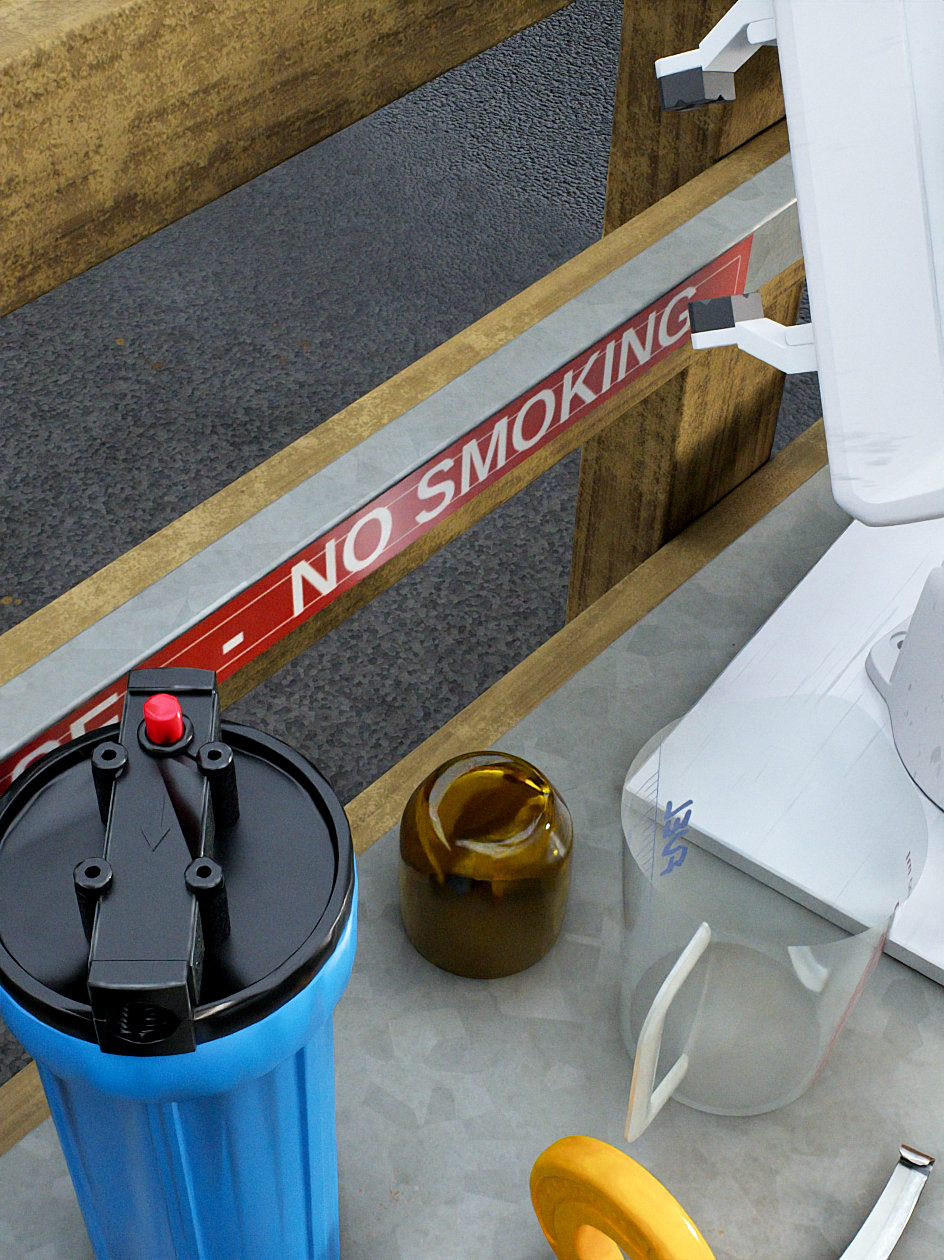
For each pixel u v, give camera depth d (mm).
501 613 2057
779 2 522
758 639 988
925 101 504
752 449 1268
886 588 1016
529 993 854
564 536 2142
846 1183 795
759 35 536
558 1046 835
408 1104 814
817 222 528
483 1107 814
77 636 636
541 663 1160
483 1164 796
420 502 715
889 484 530
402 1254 768
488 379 735
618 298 772
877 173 514
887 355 523
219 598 650
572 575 1324
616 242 965
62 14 588
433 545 925
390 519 704
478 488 743
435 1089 819
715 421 1199
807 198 529
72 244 632
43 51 580
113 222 641
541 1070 827
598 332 757
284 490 831
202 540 808
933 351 515
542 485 2200
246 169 678
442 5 714
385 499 694
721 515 1255
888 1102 822
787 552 1054
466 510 932
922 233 510
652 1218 674
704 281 799
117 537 2119
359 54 693
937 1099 823
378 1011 845
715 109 1003
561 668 1158
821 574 1022
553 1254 770
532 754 949
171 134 640
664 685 983
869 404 530
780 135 1038
